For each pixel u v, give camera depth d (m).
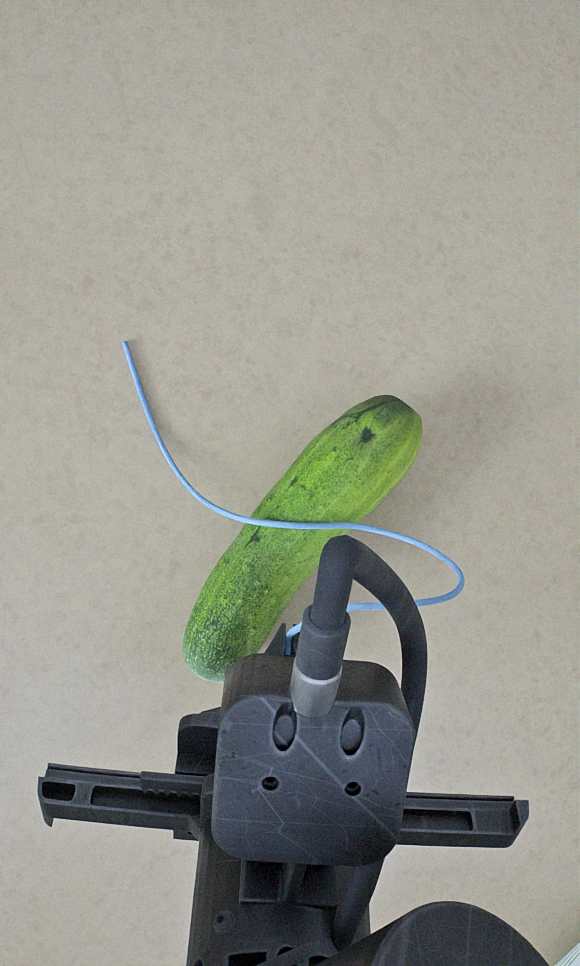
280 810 0.181
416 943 0.149
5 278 0.387
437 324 0.420
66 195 0.393
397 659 0.409
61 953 0.377
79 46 0.397
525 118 0.434
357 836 0.183
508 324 0.427
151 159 0.401
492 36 0.434
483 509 0.420
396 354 0.416
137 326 0.396
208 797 0.236
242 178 0.408
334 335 0.411
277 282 0.408
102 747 0.385
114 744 0.386
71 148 0.395
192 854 0.389
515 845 0.415
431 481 0.416
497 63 0.433
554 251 0.433
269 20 0.414
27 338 0.388
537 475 0.425
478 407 0.422
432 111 0.426
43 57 0.394
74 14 0.397
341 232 0.414
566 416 0.429
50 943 0.376
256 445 0.403
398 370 0.416
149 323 0.397
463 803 0.267
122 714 0.387
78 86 0.396
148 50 0.403
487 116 0.431
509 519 0.422
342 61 0.419
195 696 0.393
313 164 0.414
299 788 0.180
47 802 0.249
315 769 0.179
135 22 0.402
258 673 0.186
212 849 0.232
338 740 0.178
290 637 0.322
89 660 0.386
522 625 0.421
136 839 0.386
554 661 0.423
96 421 0.391
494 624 0.418
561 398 0.429
